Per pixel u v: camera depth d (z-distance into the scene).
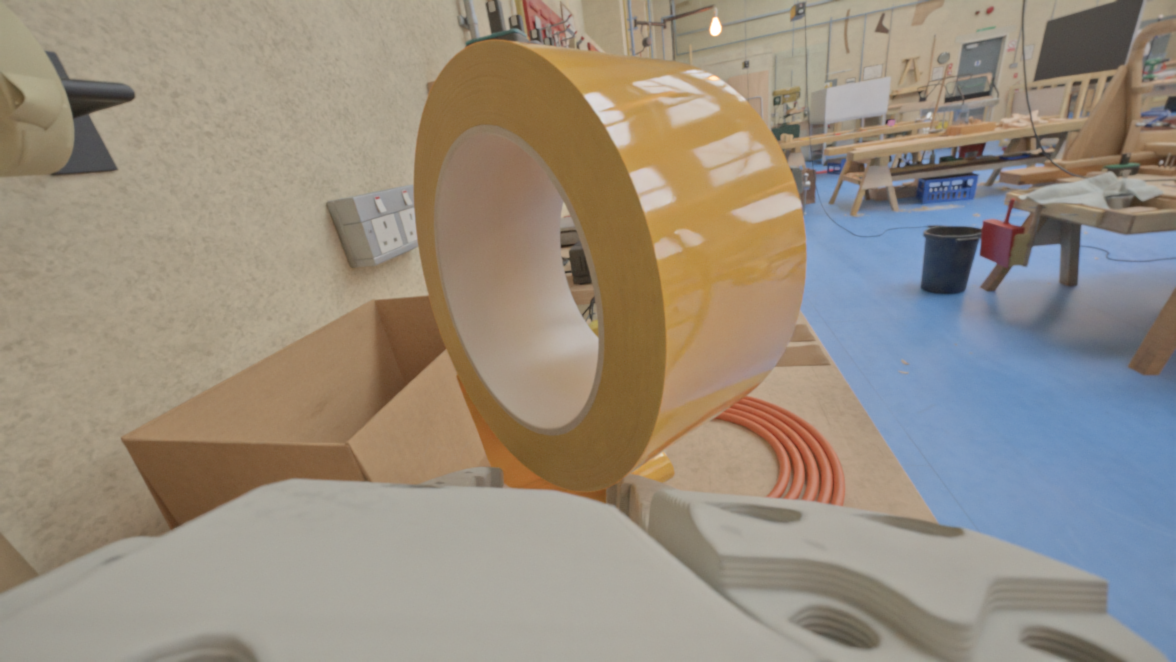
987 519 1.236
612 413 0.067
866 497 0.302
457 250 0.107
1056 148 4.174
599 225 0.057
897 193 5.122
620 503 0.086
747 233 0.063
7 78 0.206
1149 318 2.028
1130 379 1.671
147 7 0.364
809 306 2.749
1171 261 2.526
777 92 8.726
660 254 0.052
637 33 6.058
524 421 0.093
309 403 0.412
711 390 0.067
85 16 0.326
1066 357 1.859
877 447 0.343
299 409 0.402
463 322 0.109
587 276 0.860
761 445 0.366
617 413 0.066
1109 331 1.984
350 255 0.557
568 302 0.128
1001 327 2.161
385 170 0.643
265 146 0.460
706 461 0.359
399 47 0.690
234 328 0.420
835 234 4.156
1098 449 1.397
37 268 0.295
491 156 0.090
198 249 0.392
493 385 0.104
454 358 0.116
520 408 0.098
